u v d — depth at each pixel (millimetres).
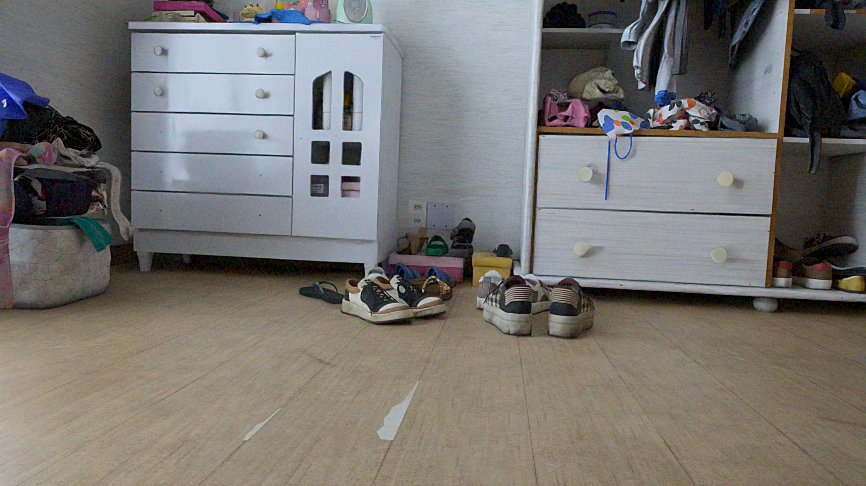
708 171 1862
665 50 1930
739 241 1870
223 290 1884
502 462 728
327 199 2097
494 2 2373
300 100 2082
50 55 1988
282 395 936
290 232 2121
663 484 688
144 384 962
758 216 1946
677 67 1833
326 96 2101
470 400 948
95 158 1659
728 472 726
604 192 1903
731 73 2238
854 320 1802
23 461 681
